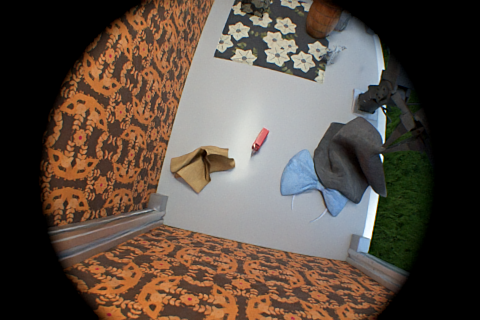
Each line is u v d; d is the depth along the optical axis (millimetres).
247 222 462
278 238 459
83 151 213
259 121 483
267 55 498
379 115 489
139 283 192
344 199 446
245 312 185
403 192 1174
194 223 462
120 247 267
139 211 381
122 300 154
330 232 460
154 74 334
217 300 198
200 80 493
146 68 303
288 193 456
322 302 230
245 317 176
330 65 498
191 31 436
